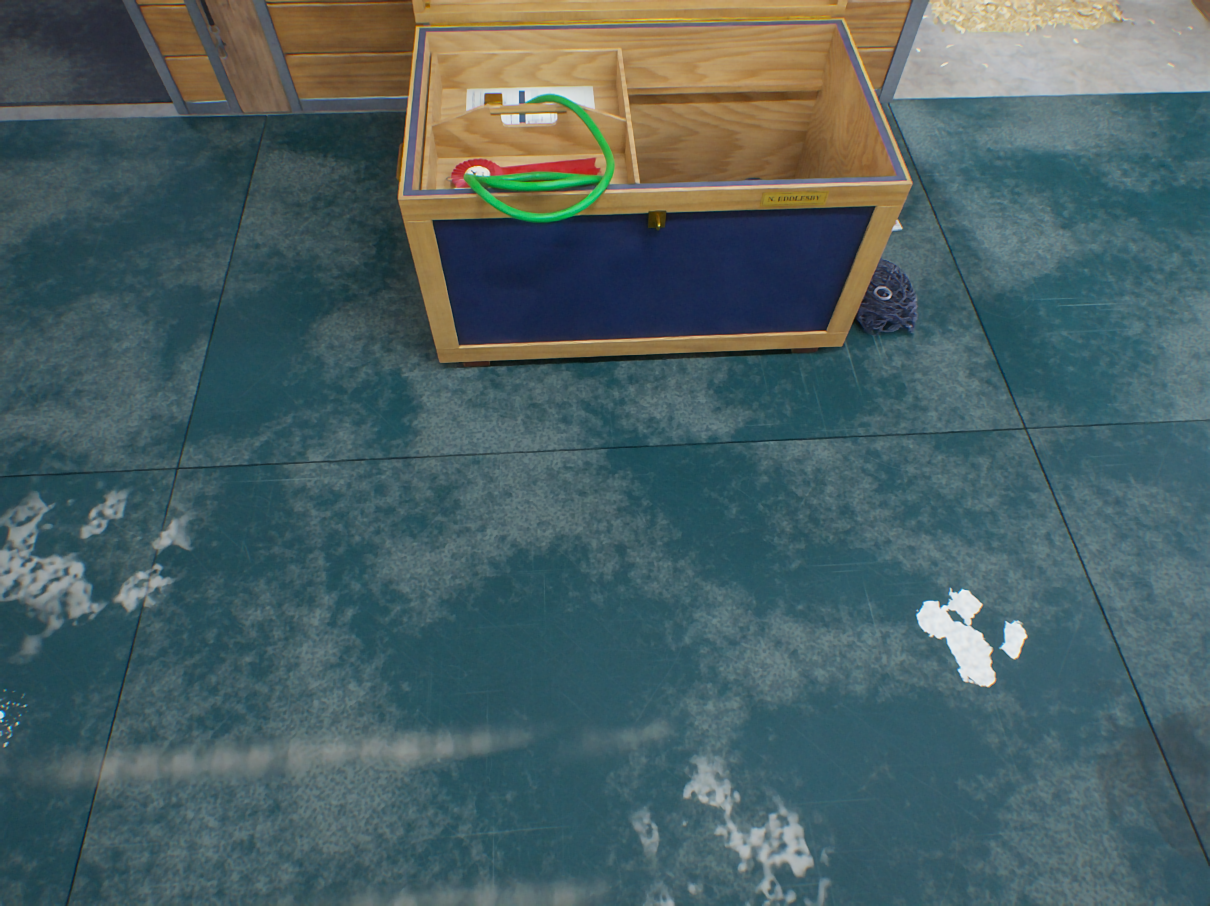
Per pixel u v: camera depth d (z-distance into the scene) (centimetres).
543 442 167.3
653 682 140.8
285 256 194.9
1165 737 137.3
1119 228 205.9
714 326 171.1
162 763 132.0
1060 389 177.4
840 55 165.4
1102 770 134.2
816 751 135.0
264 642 143.3
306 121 223.1
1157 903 123.8
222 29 203.3
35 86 227.7
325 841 126.3
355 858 125.1
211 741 134.0
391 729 135.6
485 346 170.6
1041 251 200.8
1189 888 125.0
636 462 165.1
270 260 194.1
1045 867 126.2
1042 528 158.7
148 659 141.2
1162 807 131.3
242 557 152.1
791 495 161.6
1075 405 175.1
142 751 133.0
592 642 144.4
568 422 170.1
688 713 138.0
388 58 214.1
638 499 160.5
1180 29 256.7
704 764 133.5
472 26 163.8
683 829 128.2
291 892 122.4
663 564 152.9
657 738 135.7
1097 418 173.4
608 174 137.6
